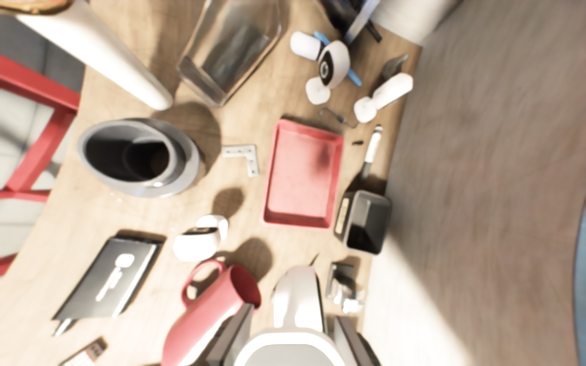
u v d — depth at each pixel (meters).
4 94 0.909
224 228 0.279
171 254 0.265
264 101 0.298
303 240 0.322
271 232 0.305
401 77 0.267
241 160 0.289
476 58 0.291
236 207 0.288
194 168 0.218
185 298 0.255
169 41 0.262
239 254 0.291
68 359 0.247
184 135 0.215
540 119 0.218
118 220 0.249
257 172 0.292
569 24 0.231
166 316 0.267
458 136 0.274
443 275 0.253
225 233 0.280
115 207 0.248
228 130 0.283
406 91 0.271
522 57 0.249
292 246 0.316
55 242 0.238
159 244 0.251
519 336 0.201
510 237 0.211
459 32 0.330
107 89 0.246
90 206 0.243
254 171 0.295
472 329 0.226
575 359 0.182
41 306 0.239
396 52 0.367
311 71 0.320
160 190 0.208
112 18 0.249
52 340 0.243
